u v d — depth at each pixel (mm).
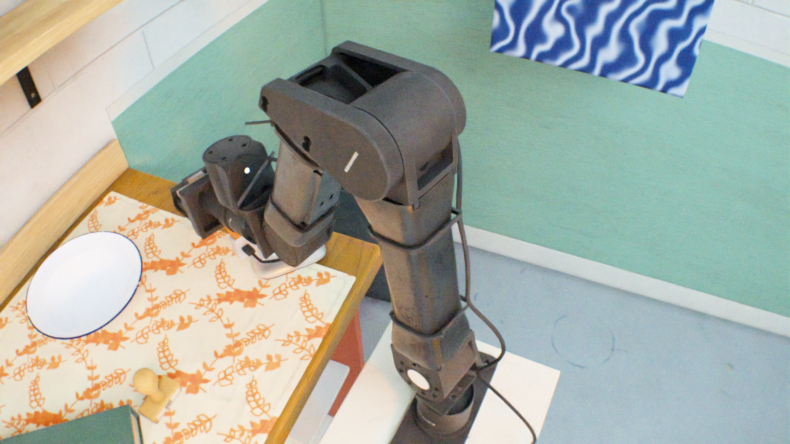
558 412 1517
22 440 531
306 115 337
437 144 347
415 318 437
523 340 1703
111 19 818
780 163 1254
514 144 1607
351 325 989
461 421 547
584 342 1688
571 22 964
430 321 435
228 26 1143
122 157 931
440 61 1506
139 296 741
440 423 540
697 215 1497
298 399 637
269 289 752
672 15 867
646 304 1786
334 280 764
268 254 591
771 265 1488
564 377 1601
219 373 656
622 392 1551
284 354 678
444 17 1401
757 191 1346
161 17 936
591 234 1728
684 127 1327
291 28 1403
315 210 472
